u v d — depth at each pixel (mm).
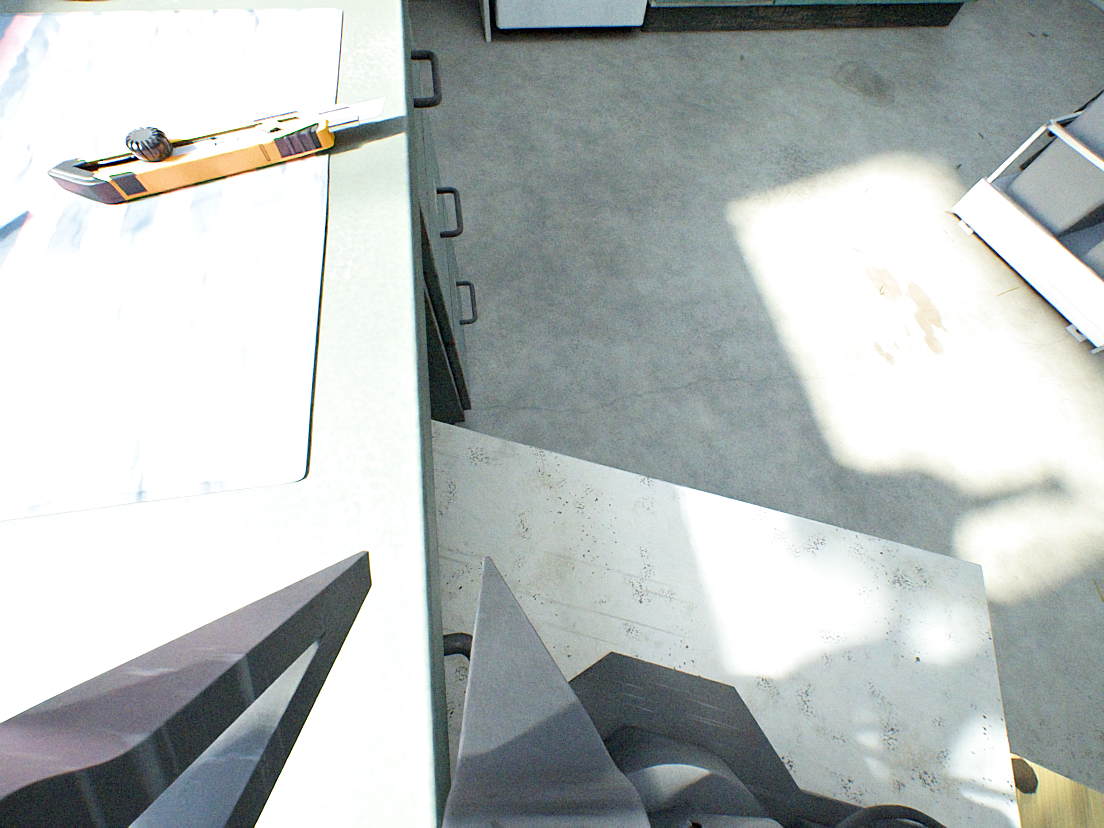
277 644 78
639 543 359
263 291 237
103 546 181
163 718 59
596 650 325
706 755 264
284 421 206
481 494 369
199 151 258
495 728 60
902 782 302
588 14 1665
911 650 337
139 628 169
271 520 189
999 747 314
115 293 231
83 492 188
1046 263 1249
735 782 235
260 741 78
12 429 198
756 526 371
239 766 76
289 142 271
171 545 182
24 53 311
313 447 203
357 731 160
